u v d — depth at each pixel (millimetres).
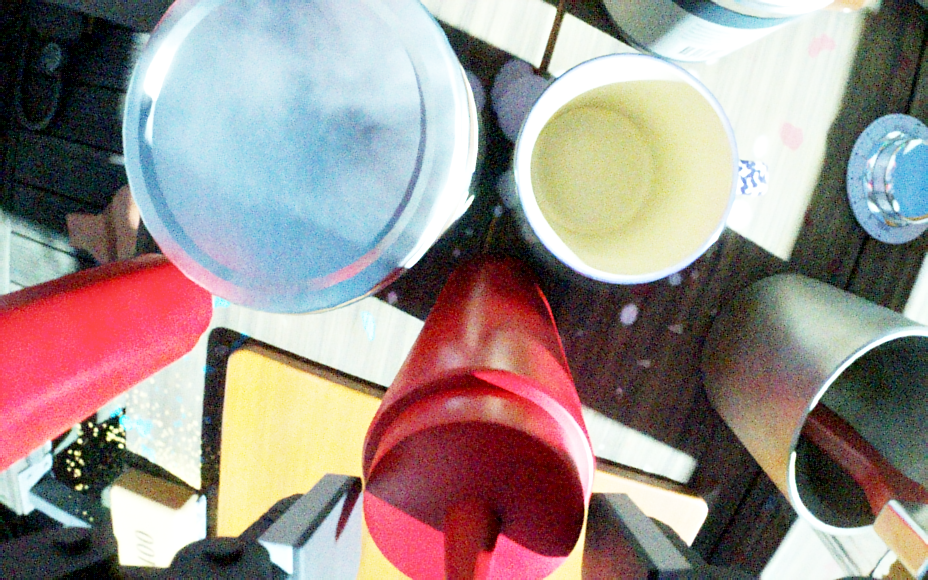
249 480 291
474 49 236
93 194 1077
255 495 294
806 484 215
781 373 188
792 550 303
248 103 133
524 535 98
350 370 283
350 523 88
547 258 261
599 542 86
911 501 140
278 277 146
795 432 169
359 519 96
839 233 247
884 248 248
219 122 135
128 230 1010
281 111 134
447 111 129
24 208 1096
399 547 101
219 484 295
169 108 134
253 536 70
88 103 1019
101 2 397
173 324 201
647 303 264
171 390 294
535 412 102
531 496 95
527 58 235
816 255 251
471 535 87
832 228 247
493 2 229
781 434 178
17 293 140
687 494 281
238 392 275
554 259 261
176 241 142
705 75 232
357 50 129
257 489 293
